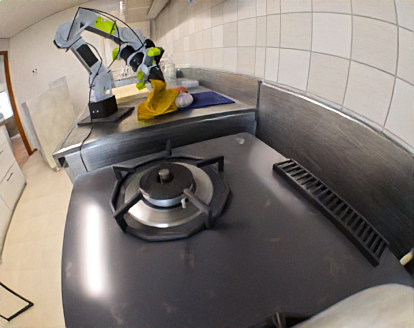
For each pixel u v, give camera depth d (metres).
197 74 0.843
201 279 0.169
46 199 1.314
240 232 0.222
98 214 0.242
